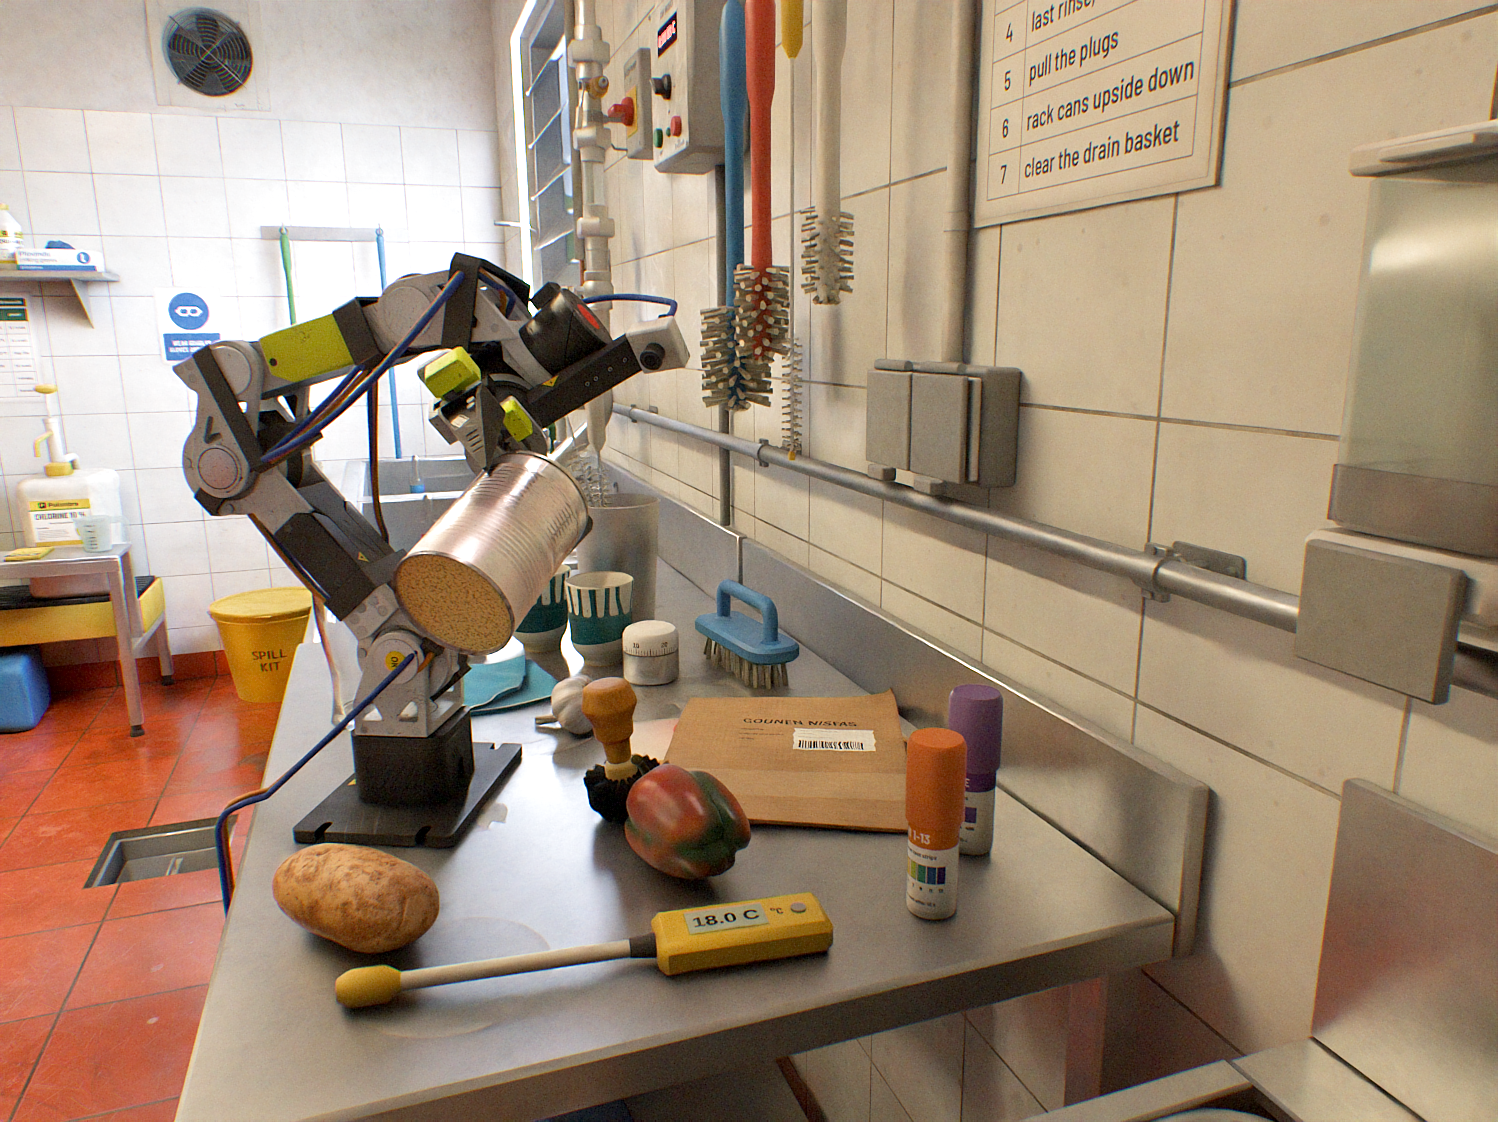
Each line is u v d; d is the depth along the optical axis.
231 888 0.856
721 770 0.888
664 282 1.816
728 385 1.222
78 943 2.178
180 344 3.616
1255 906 0.641
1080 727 0.763
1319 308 0.562
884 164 1.016
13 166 3.355
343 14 3.575
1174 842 0.676
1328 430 0.563
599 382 0.751
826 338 1.181
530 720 1.028
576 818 0.820
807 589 1.247
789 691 1.104
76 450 3.582
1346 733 0.568
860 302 1.091
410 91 3.694
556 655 1.235
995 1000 0.639
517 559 0.577
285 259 3.606
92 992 2.014
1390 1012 0.538
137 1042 1.870
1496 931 0.481
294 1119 0.508
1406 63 0.504
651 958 0.635
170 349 3.609
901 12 0.960
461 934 0.663
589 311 0.776
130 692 3.269
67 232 3.441
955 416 0.829
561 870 0.741
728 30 1.146
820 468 1.108
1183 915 0.679
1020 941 0.649
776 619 1.107
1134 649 0.727
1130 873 0.721
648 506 1.278
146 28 3.396
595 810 0.806
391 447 3.927
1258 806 0.632
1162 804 0.684
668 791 0.711
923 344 0.973
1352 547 0.437
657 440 1.956
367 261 3.764
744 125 1.345
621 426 2.243
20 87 3.318
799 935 0.628
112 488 3.483
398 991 0.592
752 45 1.074
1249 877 0.643
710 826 0.691
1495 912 0.481
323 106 3.613
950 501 0.863
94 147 3.417
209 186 3.550
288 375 0.762
